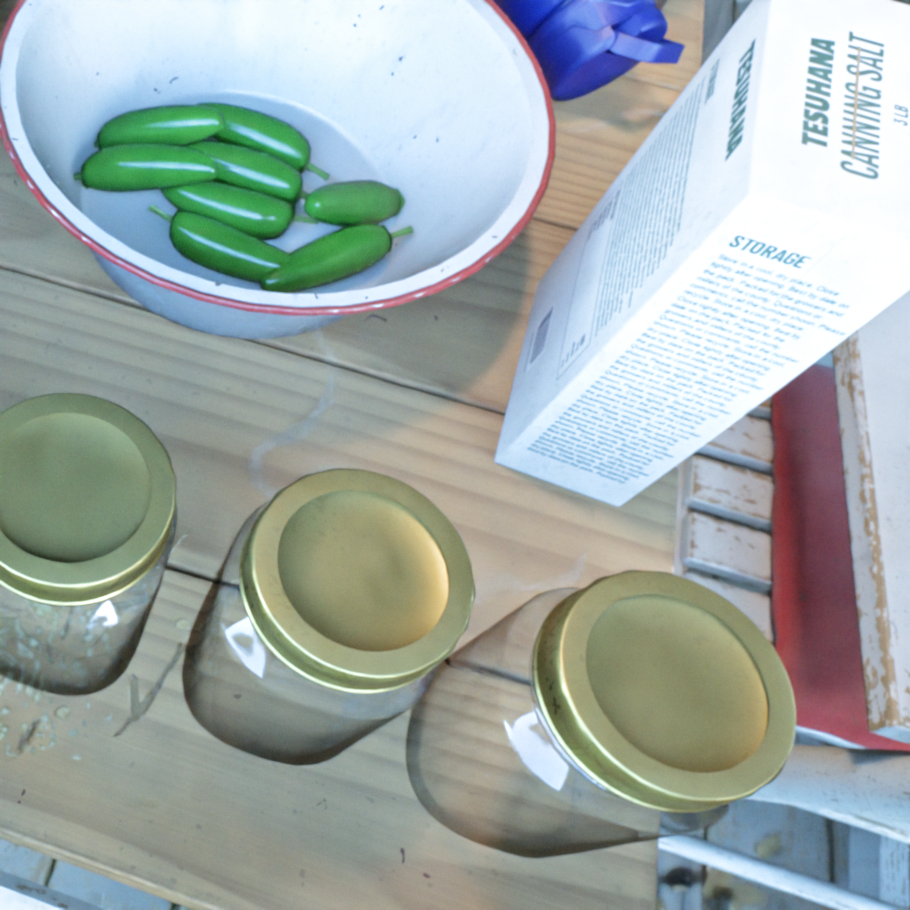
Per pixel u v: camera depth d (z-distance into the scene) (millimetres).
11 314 509
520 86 472
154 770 407
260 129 538
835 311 330
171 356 500
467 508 466
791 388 868
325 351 505
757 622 794
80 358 498
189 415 485
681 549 834
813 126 323
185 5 545
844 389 617
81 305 513
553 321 465
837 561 781
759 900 1099
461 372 501
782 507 818
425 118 526
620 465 441
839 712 742
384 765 411
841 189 310
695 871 1111
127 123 531
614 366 391
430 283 414
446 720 420
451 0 502
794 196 308
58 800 401
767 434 874
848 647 750
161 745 412
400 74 533
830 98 330
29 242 531
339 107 565
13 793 401
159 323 510
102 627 434
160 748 411
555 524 464
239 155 527
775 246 319
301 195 529
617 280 396
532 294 525
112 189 523
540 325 487
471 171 490
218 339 506
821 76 334
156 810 400
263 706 421
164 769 408
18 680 422
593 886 392
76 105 530
